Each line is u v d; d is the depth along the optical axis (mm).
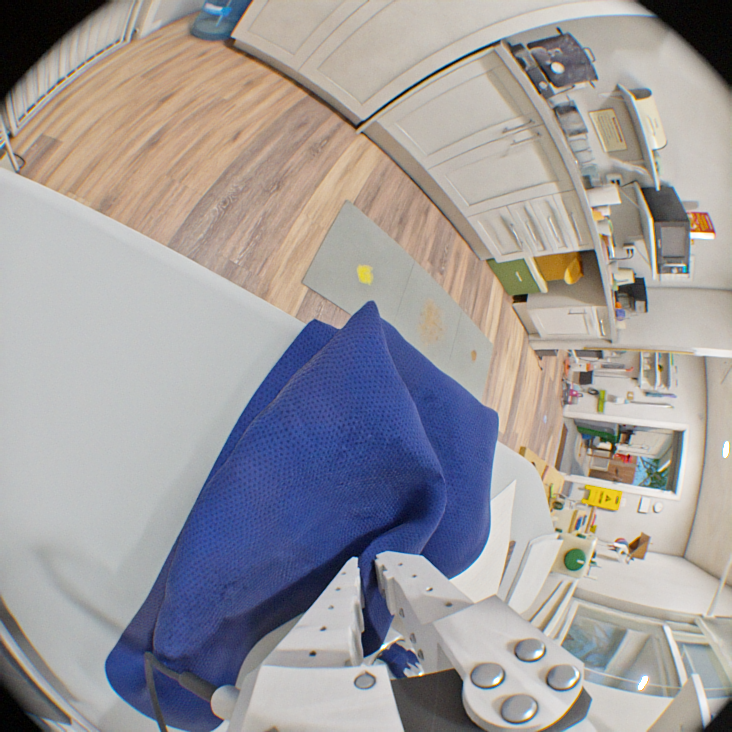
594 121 790
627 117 613
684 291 1409
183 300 75
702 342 1238
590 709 186
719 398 1632
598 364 3625
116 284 59
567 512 1208
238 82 677
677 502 2085
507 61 482
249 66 671
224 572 74
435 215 1555
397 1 328
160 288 69
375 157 1222
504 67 531
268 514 86
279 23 444
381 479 108
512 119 773
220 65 583
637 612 660
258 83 736
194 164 697
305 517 99
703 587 649
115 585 58
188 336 77
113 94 334
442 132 992
